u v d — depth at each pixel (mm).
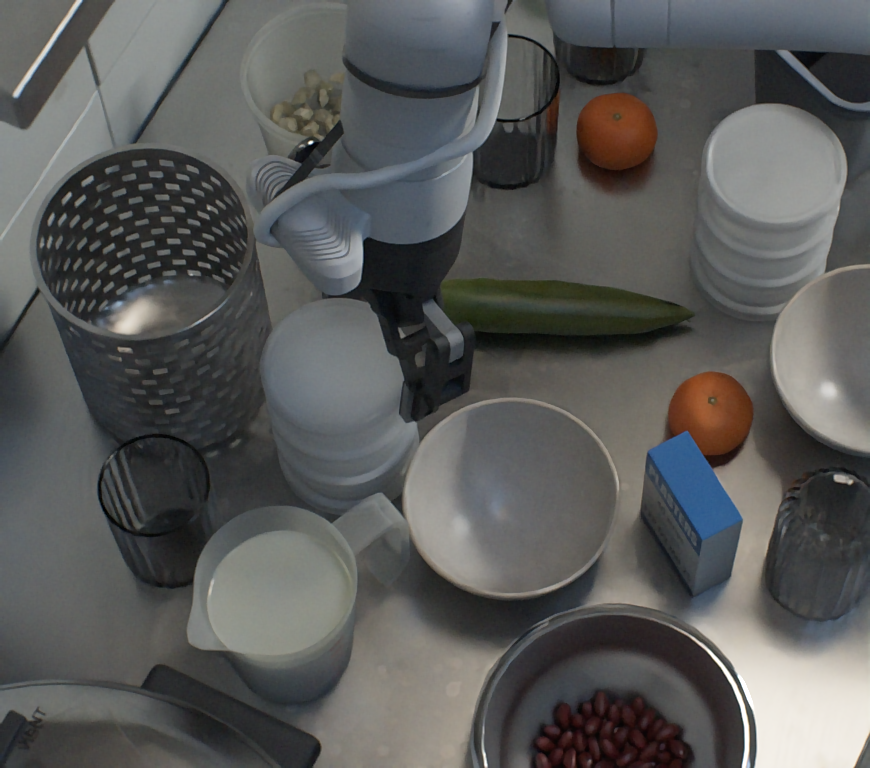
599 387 1599
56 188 1467
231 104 1691
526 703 1481
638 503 1564
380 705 1506
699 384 1561
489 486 1555
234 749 1222
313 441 1582
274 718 1300
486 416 1537
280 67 1704
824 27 1186
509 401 1529
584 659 1491
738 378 1602
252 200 1343
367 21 1194
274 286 1630
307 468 1574
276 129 1582
